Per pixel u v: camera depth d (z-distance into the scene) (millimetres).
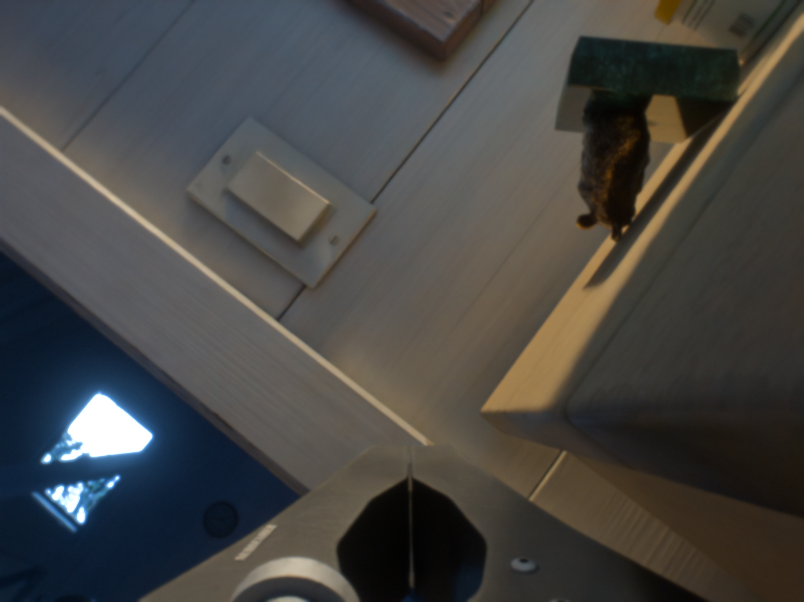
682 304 102
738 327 71
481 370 430
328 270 441
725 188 138
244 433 411
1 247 495
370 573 125
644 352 103
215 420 428
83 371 6115
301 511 120
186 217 455
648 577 95
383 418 410
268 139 457
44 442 6009
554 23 472
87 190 443
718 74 245
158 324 425
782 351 56
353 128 462
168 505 5872
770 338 61
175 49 478
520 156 455
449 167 456
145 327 425
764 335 62
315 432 410
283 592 73
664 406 78
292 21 479
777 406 52
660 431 84
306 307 442
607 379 115
